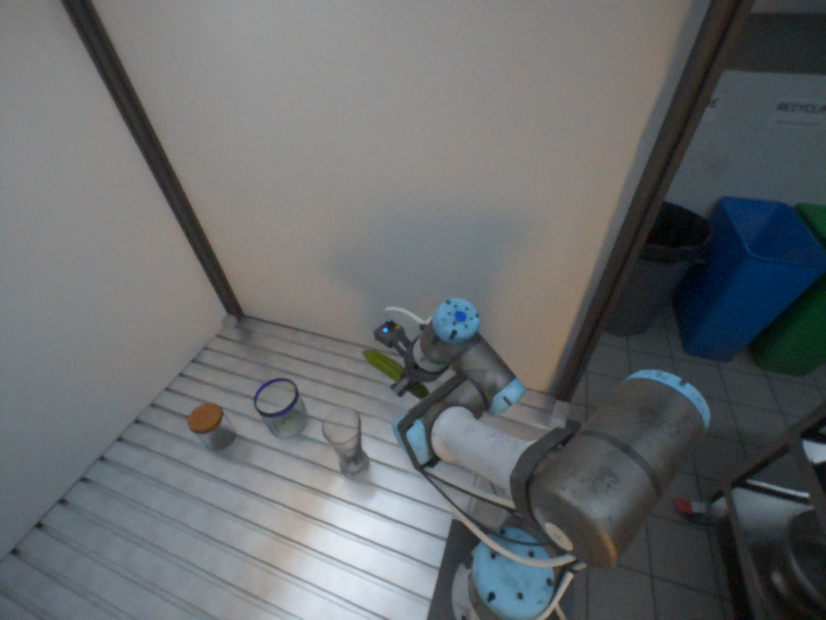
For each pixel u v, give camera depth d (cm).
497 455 35.3
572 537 26.9
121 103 67.6
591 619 115.2
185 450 79.0
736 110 153.7
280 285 92.5
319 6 48.6
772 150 158.8
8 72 53.6
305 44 52.4
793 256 156.3
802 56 137.2
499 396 49.0
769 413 161.6
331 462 76.0
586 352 69.3
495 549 43.4
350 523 67.8
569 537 27.1
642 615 115.4
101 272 71.5
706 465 147.1
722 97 152.0
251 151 68.0
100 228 69.7
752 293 152.1
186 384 91.3
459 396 47.1
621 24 40.0
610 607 117.1
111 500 72.2
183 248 87.4
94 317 72.0
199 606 59.8
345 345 98.2
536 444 33.1
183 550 65.6
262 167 69.7
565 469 28.9
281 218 76.9
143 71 64.3
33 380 64.6
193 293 92.8
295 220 75.9
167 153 75.5
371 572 62.3
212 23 54.8
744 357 183.3
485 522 67.0
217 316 101.9
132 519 69.6
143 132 70.5
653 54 40.8
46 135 59.3
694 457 149.5
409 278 76.0
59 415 69.6
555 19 41.6
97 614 59.5
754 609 97.1
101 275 71.6
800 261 151.9
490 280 69.3
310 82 55.8
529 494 30.4
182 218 83.0
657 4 38.1
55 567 64.4
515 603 40.3
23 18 53.9
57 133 60.6
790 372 173.5
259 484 73.4
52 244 63.1
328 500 70.7
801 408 162.6
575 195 53.8
